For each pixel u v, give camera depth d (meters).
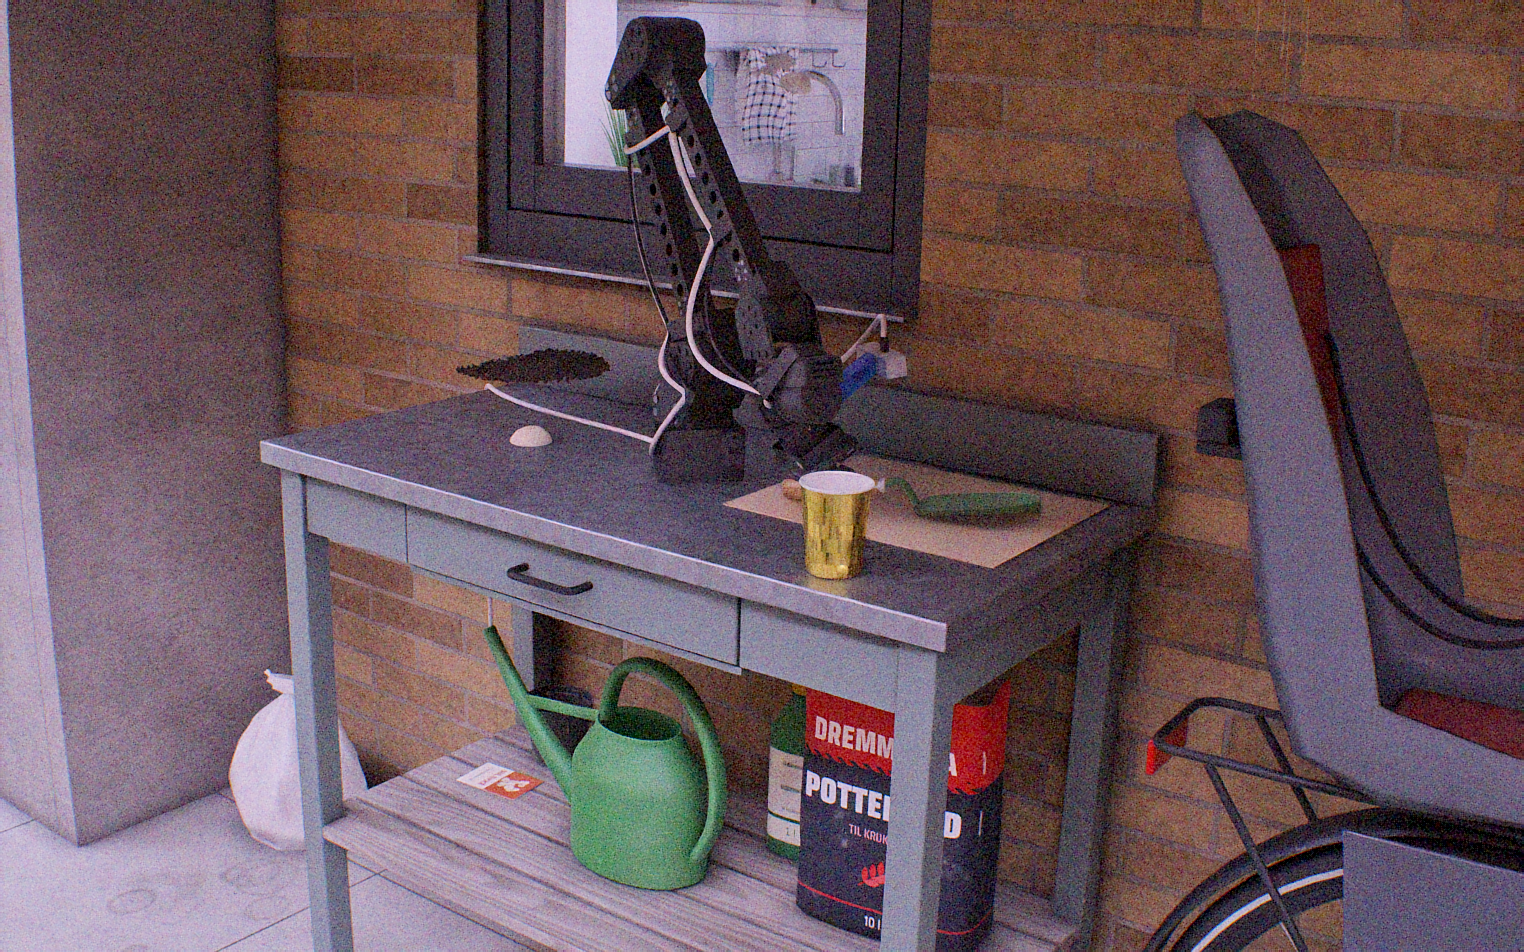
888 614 1.566
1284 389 1.295
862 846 1.971
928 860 1.629
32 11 2.366
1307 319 1.439
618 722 2.207
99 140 2.505
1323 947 1.902
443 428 2.213
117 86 2.513
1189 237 1.849
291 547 2.153
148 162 2.587
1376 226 1.716
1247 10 1.756
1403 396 1.514
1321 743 1.317
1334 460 1.271
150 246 2.618
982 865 1.935
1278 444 1.302
